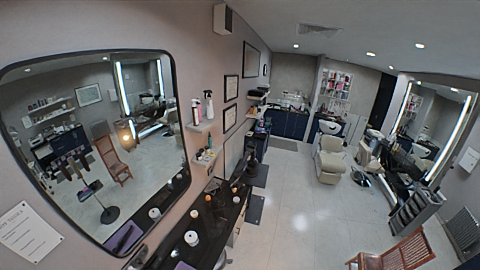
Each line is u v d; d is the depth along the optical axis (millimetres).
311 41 1906
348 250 1184
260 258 1279
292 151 3431
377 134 2351
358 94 3121
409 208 1004
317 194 2140
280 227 1646
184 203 1042
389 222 1308
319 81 3021
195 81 894
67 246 227
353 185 2242
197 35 775
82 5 186
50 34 141
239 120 2001
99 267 336
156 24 488
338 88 3146
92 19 240
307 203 1986
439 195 1010
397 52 1002
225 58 1207
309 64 3394
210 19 837
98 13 248
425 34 389
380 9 480
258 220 1747
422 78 1139
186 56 747
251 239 1504
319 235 1469
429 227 899
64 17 156
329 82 3186
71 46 216
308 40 1886
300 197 2109
